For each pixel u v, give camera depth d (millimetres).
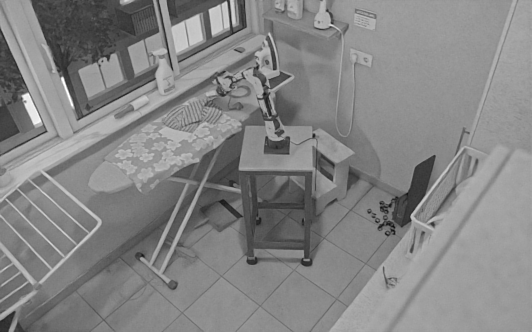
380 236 3073
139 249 3057
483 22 2286
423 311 347
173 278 2875
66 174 2437
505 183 447
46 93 2207
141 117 2677
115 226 2881
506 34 1672
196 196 2814
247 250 3021
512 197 432
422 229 1694
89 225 2710
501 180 450
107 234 2856
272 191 3430
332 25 2744
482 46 2353
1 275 2383
